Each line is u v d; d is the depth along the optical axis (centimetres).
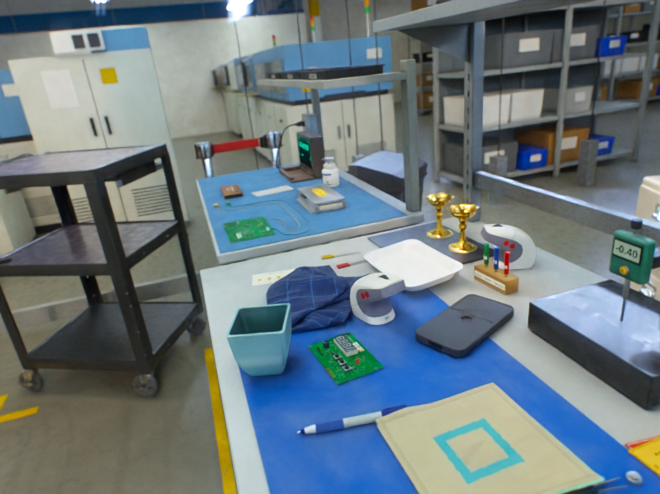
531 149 487.0
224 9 1367.5
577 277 94.0
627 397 61.9
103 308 261.9
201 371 230.7
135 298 198.3
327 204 150.9
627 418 58.6
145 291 291.9
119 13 1290.2
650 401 58.7
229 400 69.2
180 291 299.1
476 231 122.6
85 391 224.7
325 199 152.0
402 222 139.5
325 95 527.4
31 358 218.5
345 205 152.6
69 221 252.1
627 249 64.0
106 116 393.7
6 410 217.0
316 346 79.2
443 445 56.9
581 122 553.7
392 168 298.3
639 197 214.5
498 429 58.4
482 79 115.8
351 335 81.3
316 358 76.5
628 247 63.8
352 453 57.4
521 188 107.7
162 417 202.2
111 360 210.5
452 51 112.9
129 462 180.1
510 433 57.6
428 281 92.1
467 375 68.9
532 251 97.9
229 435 62.6
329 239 133.7
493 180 117.0
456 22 101.7
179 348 252.1
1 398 225.9
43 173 178.4
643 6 829.6
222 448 182.1
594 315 71.0
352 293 86.2
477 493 50.3
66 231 240.8
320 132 222.4
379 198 160.3
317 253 119.0
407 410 61.9
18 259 207.3
